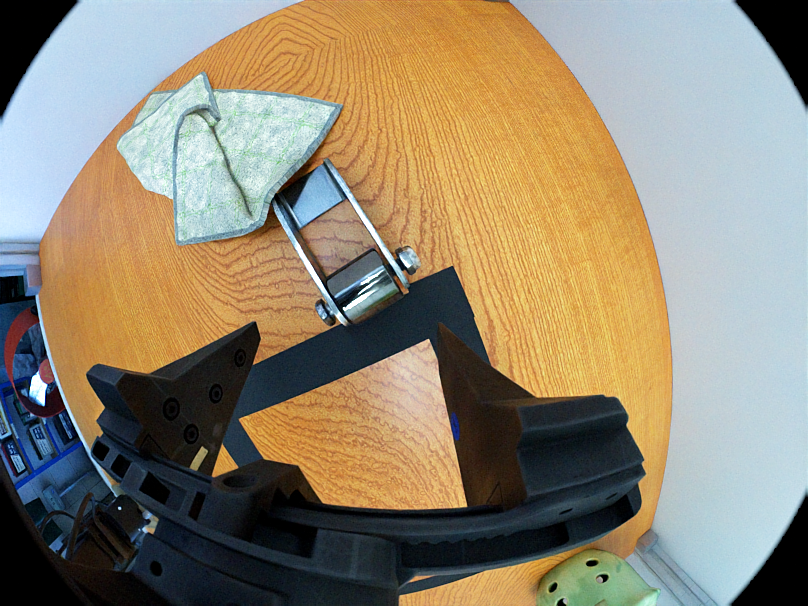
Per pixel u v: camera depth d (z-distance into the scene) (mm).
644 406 234
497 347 213
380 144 194
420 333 207
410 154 196
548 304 213
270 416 205
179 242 184
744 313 114
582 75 187
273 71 180
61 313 174
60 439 745
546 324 214
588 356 220
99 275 180
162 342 193
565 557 253
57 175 122
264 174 185
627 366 226
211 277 193
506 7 185
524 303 211
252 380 202
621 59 130
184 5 89
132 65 109
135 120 162
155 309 190
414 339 207
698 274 166
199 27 130
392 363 208
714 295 150
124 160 171
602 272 215
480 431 69
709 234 138
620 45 119
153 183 165
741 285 113
